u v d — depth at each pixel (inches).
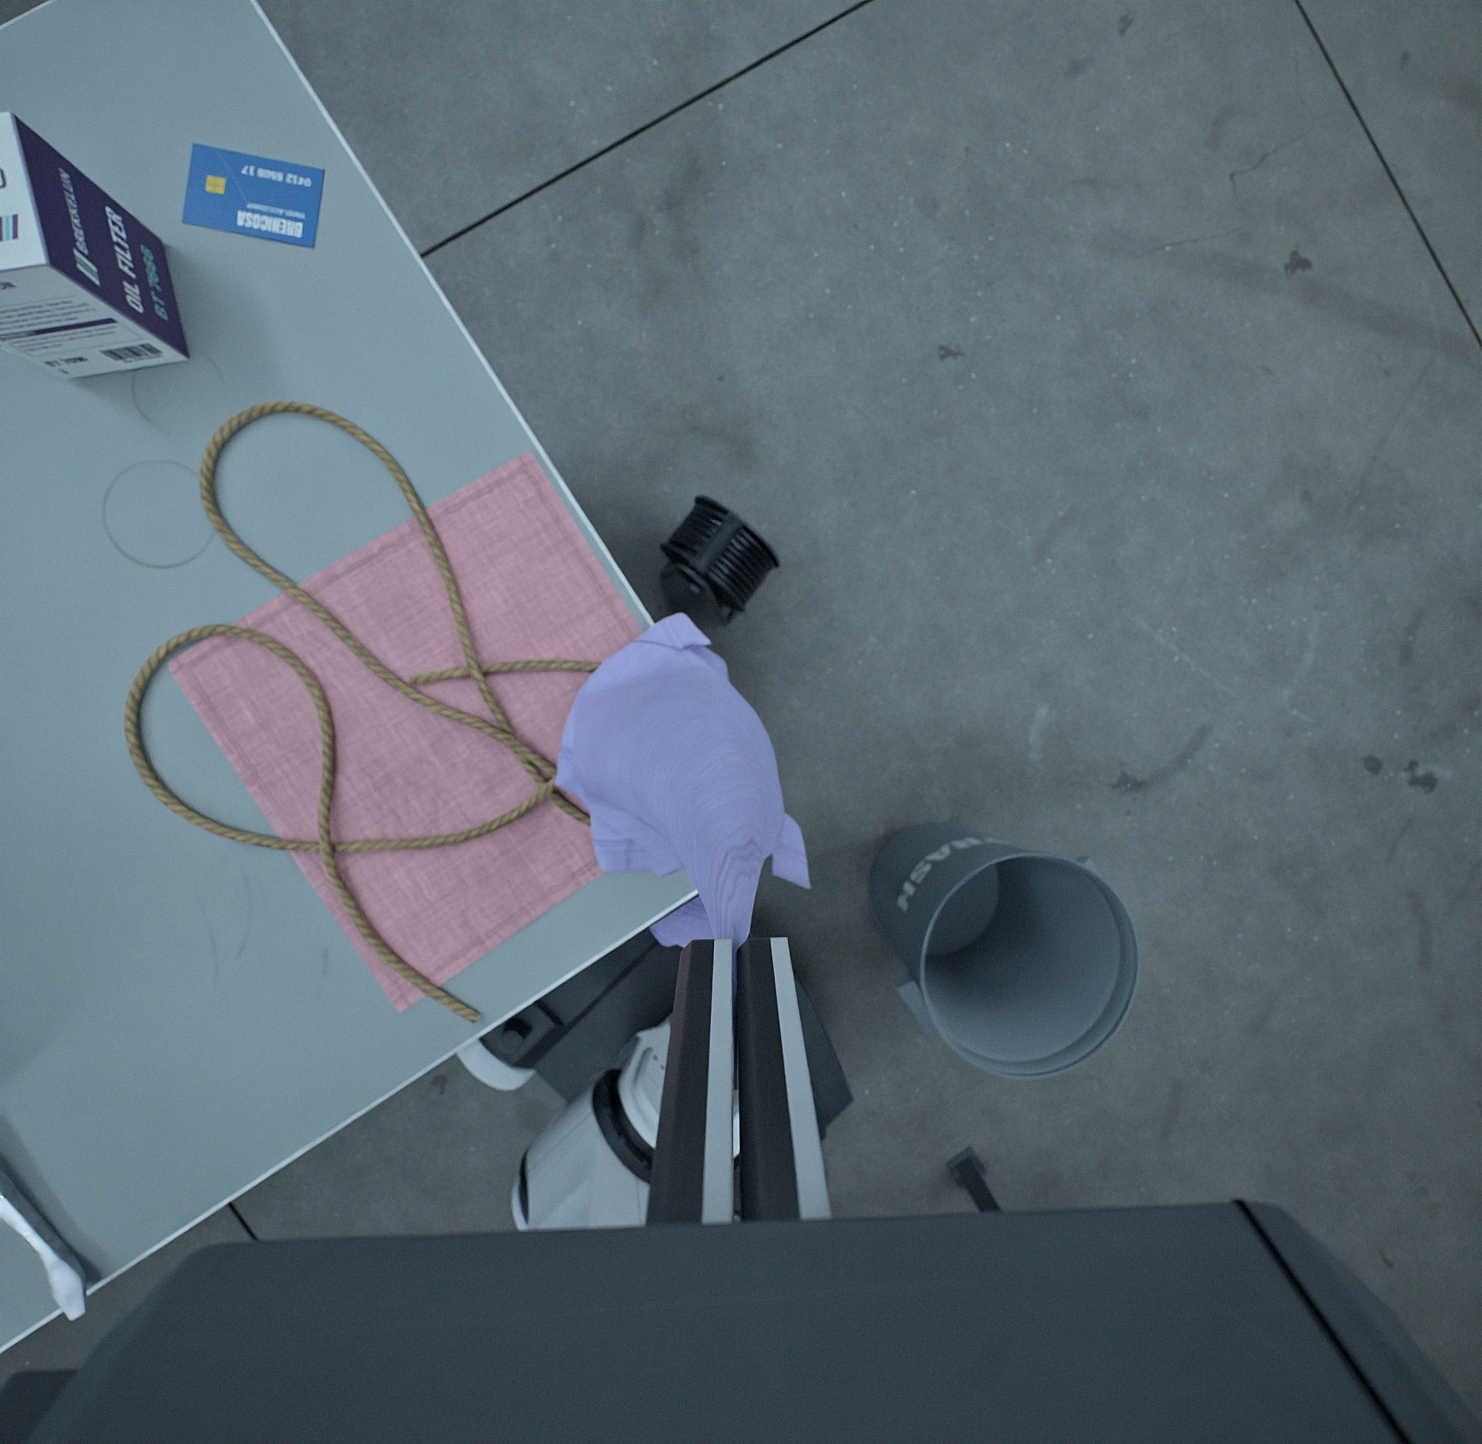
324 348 18.25
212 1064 18.32
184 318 17.94
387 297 18.36
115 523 17.88
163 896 18.14
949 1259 2.09
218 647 18.09
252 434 18.13
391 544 18.44
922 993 40.10
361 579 18.38
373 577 18.41
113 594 17.91
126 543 17.91
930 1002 41.70
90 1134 18.09
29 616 17.74
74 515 17.79
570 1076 48.37
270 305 18.11
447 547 18.57
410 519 18.47
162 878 18.13
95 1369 1.98
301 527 18.27
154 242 17.49
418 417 18.48
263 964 18.38
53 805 17.87
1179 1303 1.98
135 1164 18.20
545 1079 48.23
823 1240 2.14
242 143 17.98
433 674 18.31
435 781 18.63
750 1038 3.67
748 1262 2.08
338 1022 18.58
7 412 17.61
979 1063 40.59
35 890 17.87
